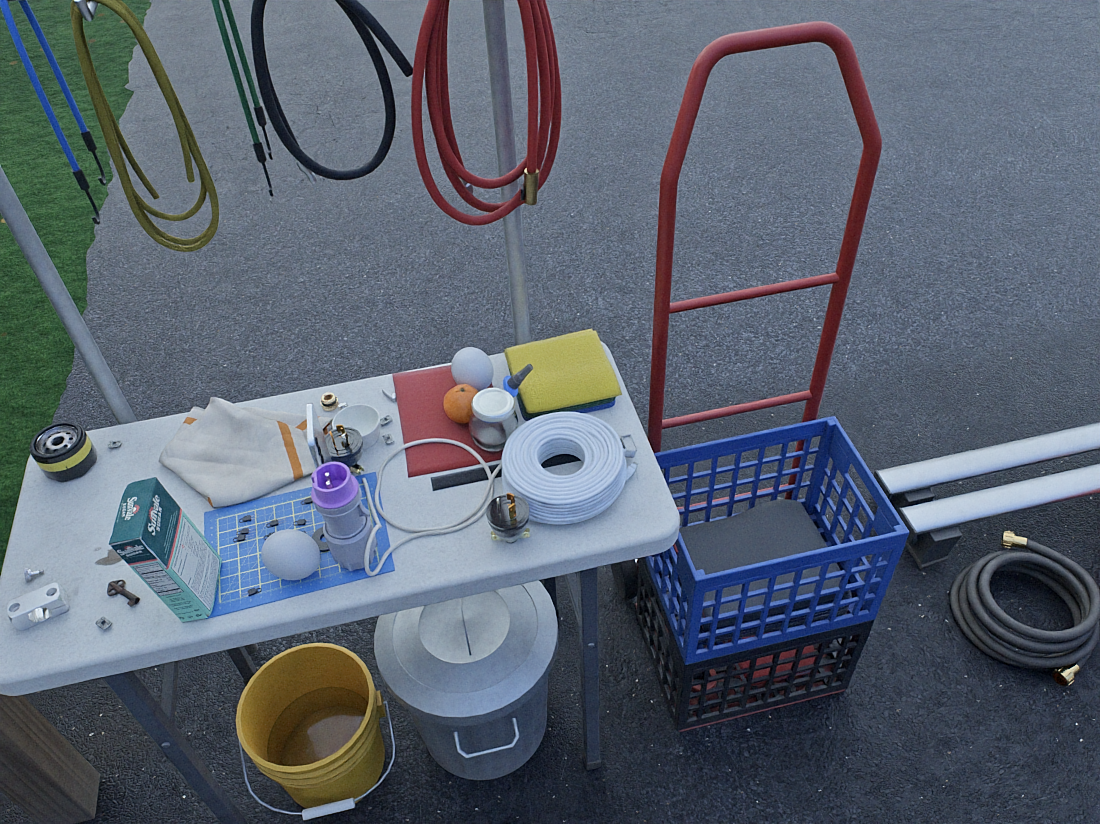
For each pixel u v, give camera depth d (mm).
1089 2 4048
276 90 3795
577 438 1243
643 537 1187
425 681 1483
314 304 2762
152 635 1115
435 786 1710
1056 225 2877
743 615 1572
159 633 1117
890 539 1434
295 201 3179
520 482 1190
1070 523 2068
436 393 1389
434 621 1545
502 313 2691
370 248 2957
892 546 1451
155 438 1354
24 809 1615
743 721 1772
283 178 3292
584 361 1382
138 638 1113
